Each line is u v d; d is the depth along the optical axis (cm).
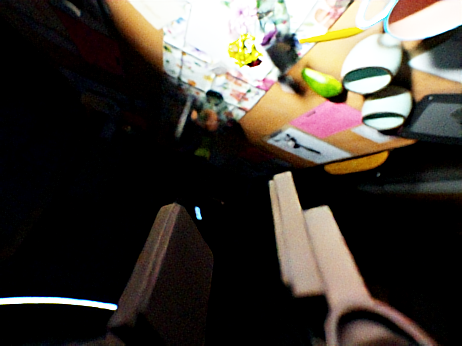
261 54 44.4
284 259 5.1
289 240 5.3
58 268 603.9
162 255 6.6
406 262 278.9
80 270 614.2
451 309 247.3
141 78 101.9
